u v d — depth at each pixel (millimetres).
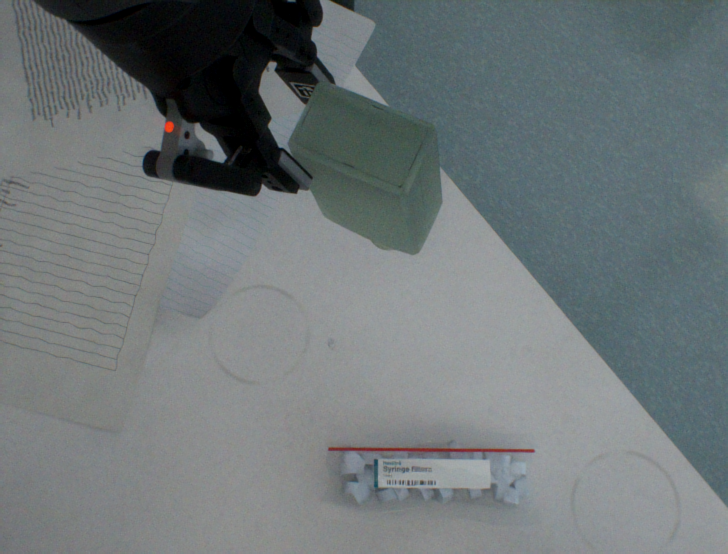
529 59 1833
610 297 1724
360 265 801
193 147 447
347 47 847
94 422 764
